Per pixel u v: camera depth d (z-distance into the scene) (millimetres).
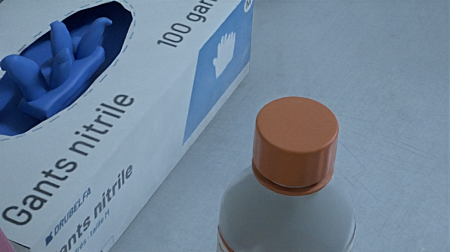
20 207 529
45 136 566
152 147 605
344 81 709
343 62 723
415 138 673
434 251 609
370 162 657
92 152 558
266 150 450
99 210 568
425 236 616
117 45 653
